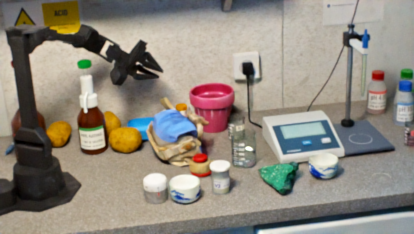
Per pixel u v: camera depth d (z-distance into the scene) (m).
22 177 1.718
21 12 2.043
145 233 1.639
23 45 1.623
